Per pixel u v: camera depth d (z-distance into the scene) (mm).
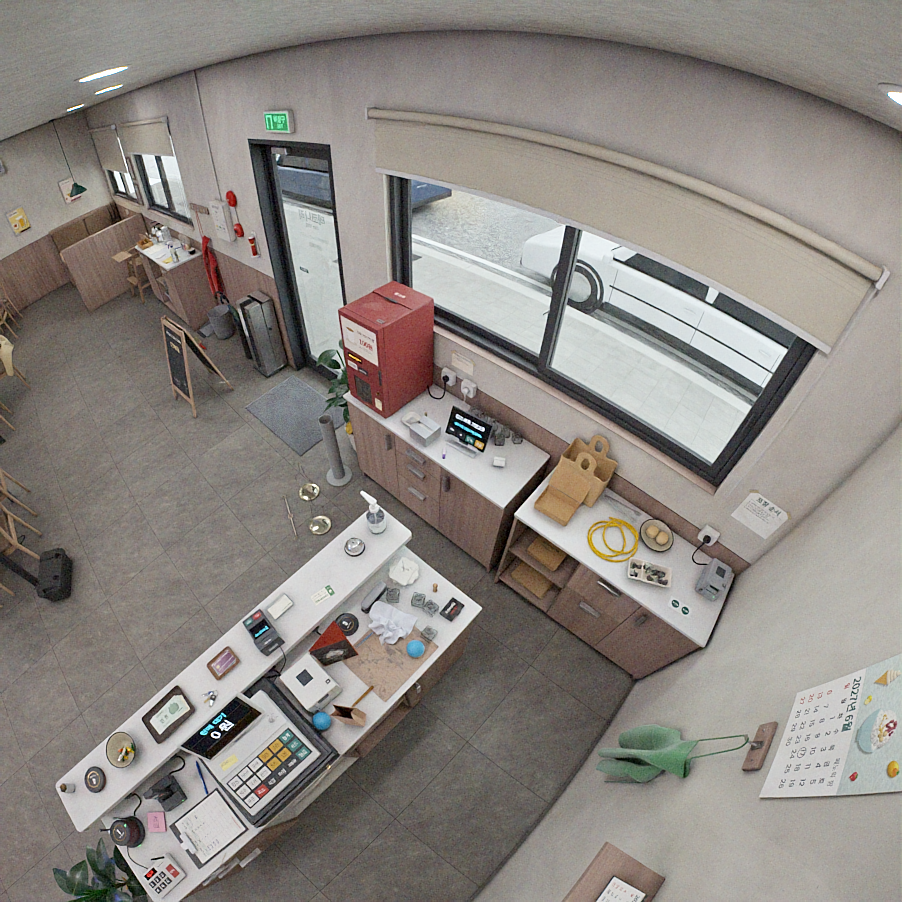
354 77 1568
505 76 1202
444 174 1653
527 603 2690
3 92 504
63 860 1380
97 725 1952
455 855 1727
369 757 2064
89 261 4591
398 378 2349
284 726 1260
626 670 2294
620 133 1113
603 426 1978
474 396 2485
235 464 3319
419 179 1744
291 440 3487
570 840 1355
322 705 1428
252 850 1372
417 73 1388
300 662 1441
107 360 4235
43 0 180
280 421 3619
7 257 4660
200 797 1178
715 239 1120
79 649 2242
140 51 659
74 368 4165
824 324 1010
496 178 1515
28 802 1535
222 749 1142
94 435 3482
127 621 2424
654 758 1128
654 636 1904
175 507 3033
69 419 3617
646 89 960
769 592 1384
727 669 1316
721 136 914
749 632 1342
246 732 1227
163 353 4277
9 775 1602
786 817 549
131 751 1105
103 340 4512
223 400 3786
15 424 3565
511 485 2225
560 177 1345
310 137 2006
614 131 1120
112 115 3659
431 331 2340
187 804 1153
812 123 717
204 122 2528
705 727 1162
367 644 1626
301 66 1683
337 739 1383
